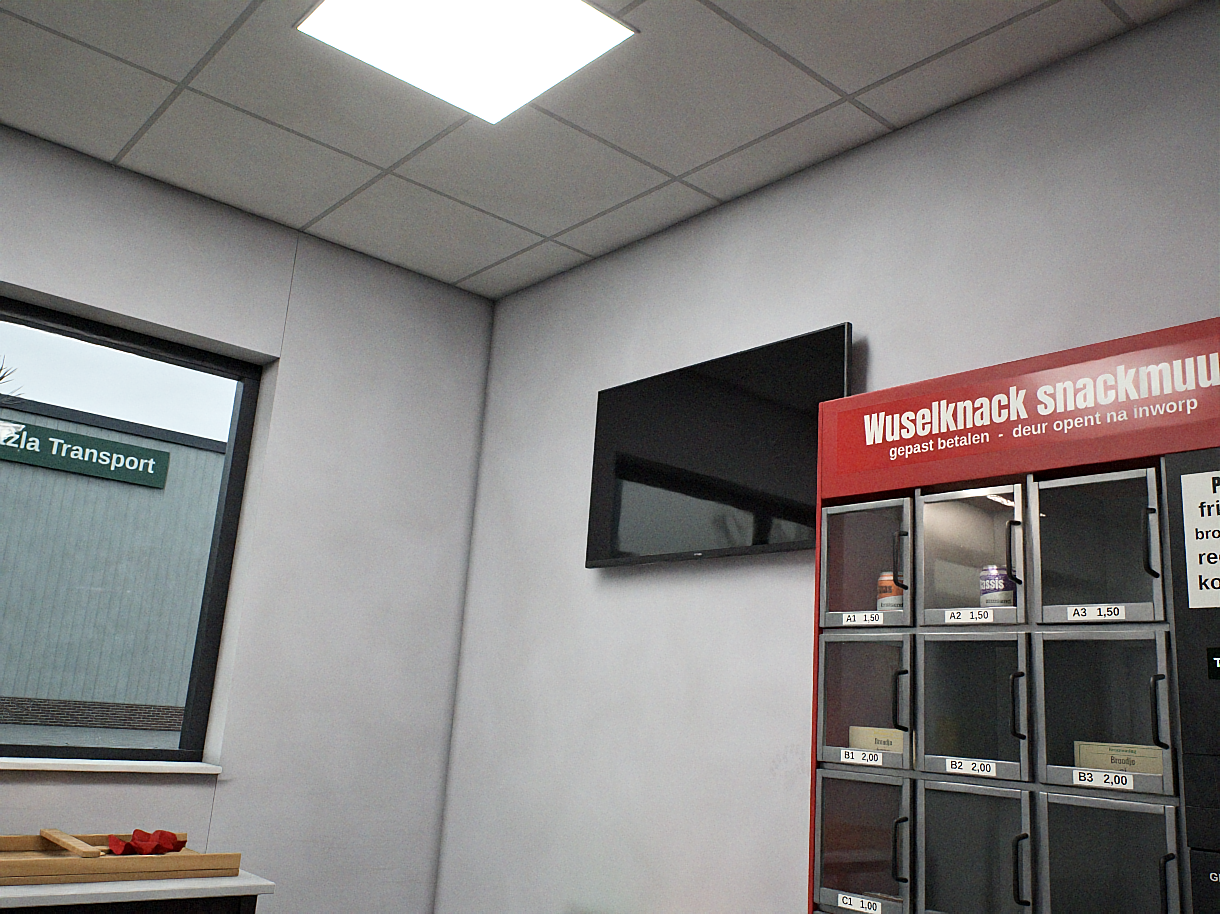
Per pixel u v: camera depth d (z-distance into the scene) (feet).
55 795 9.373
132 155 10.261
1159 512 5.324
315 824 10.874
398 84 8.760
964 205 8.228
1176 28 7.209
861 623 6.517
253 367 11.591
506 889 10.726
